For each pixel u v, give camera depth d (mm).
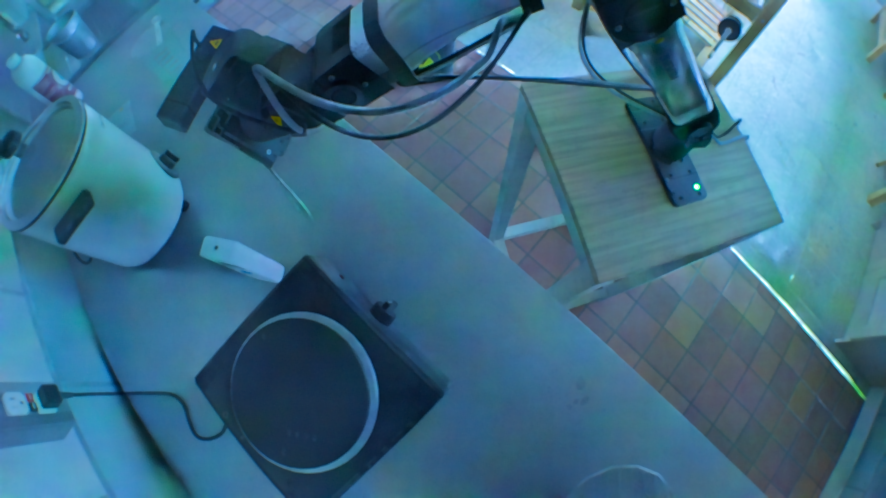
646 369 1266
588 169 509
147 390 474
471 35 1752
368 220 526
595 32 1729
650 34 229
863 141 1475
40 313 420
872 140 1474
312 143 570
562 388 448
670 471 403
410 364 401
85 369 441
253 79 248
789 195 1413
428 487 423
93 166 351
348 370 388
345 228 525
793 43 1703
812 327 1232
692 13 1616
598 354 456
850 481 925
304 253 519
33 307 412
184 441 450
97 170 358
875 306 1046
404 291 495
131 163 420
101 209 382
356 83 275
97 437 373
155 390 473
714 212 480
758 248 1355
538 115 539
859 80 1610
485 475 424
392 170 546
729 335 1268
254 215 542
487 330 475
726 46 1690
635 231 480
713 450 403
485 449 433
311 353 395
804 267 1311
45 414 288
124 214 422
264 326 406
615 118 531
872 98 1565
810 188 1415
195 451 445
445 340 475
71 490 278
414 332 480
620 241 478
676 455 408
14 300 380
